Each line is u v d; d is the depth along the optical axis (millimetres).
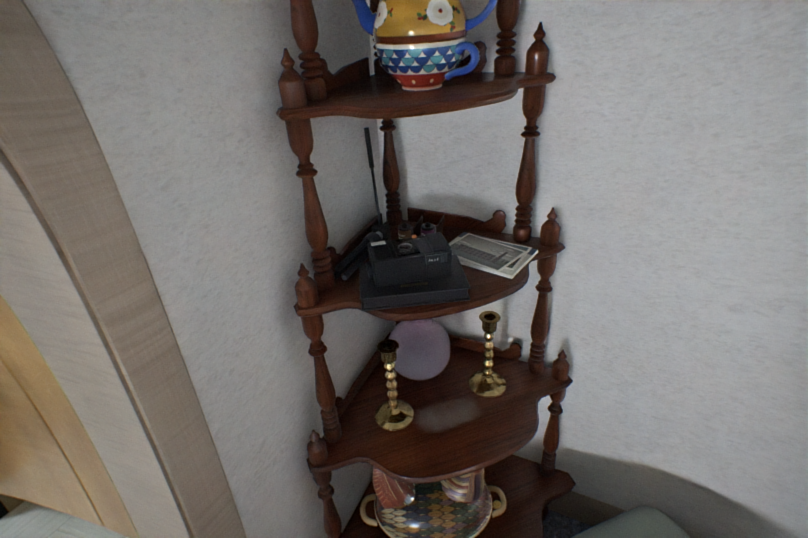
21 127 405
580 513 1235
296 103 633
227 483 695
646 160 789
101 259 472
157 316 536
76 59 442
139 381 536
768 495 1002
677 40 703
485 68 824
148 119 507
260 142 662
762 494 1006
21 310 533
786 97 693
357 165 914
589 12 727
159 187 530
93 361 530
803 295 799
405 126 937
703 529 1110
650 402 1006
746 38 679
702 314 873
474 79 745
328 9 757
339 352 970
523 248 852
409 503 971
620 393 1026
